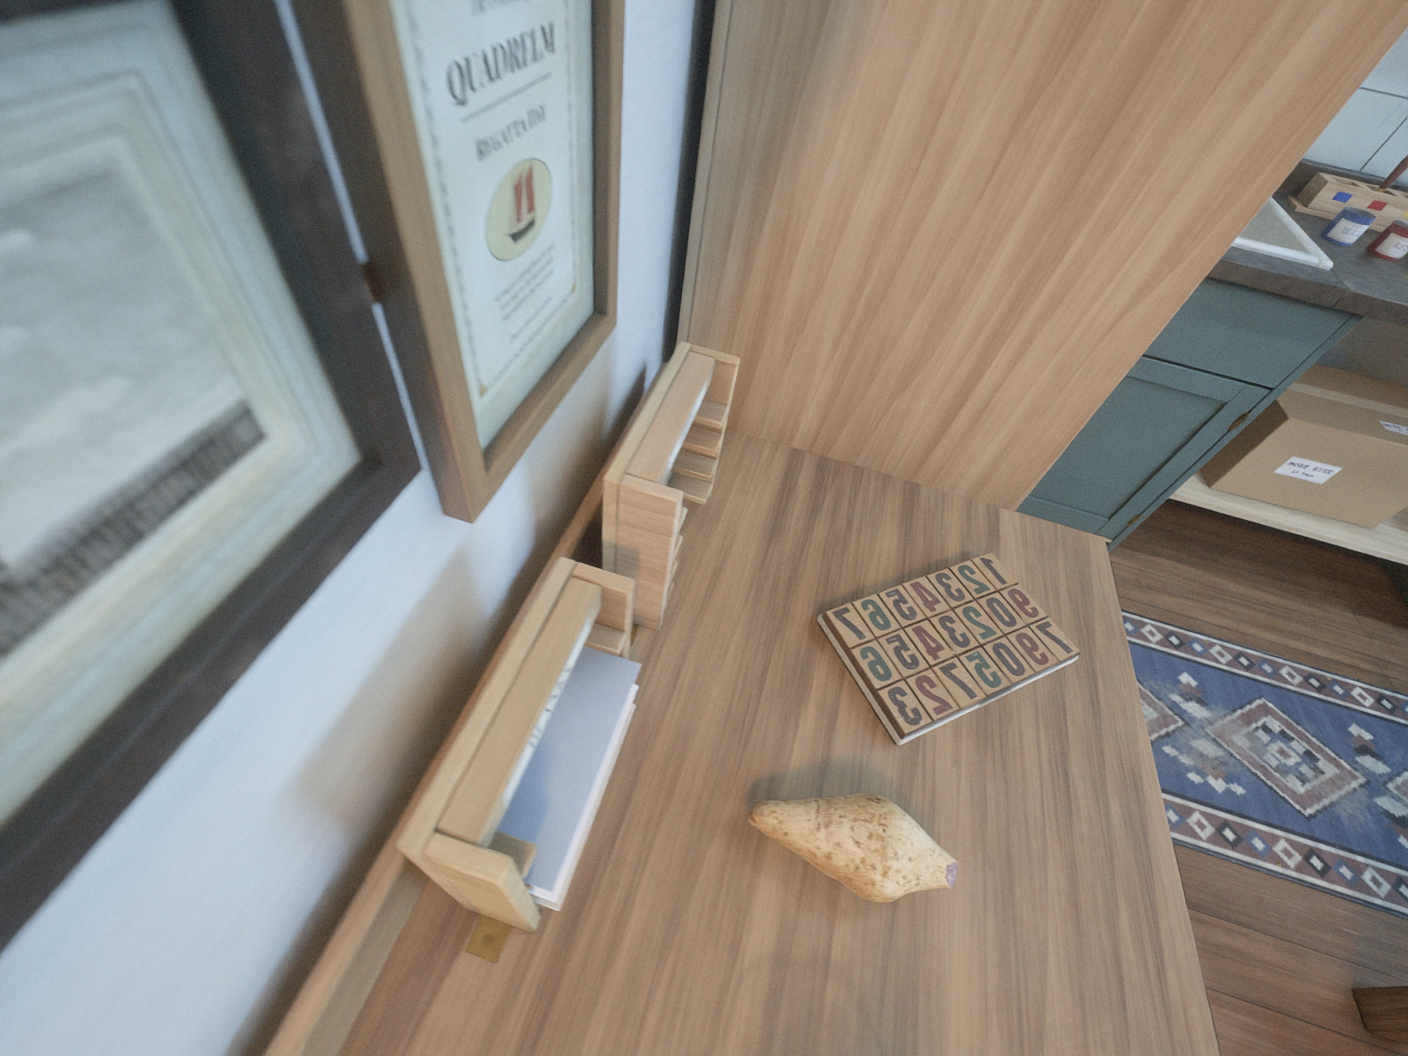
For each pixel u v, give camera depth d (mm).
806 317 699
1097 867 485
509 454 378
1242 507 1672
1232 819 1402
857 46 510
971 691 545
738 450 746
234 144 168
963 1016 411
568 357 441
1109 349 632
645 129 499
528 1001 386
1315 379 1654
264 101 161
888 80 521
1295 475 1619
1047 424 713
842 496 718
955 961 431
